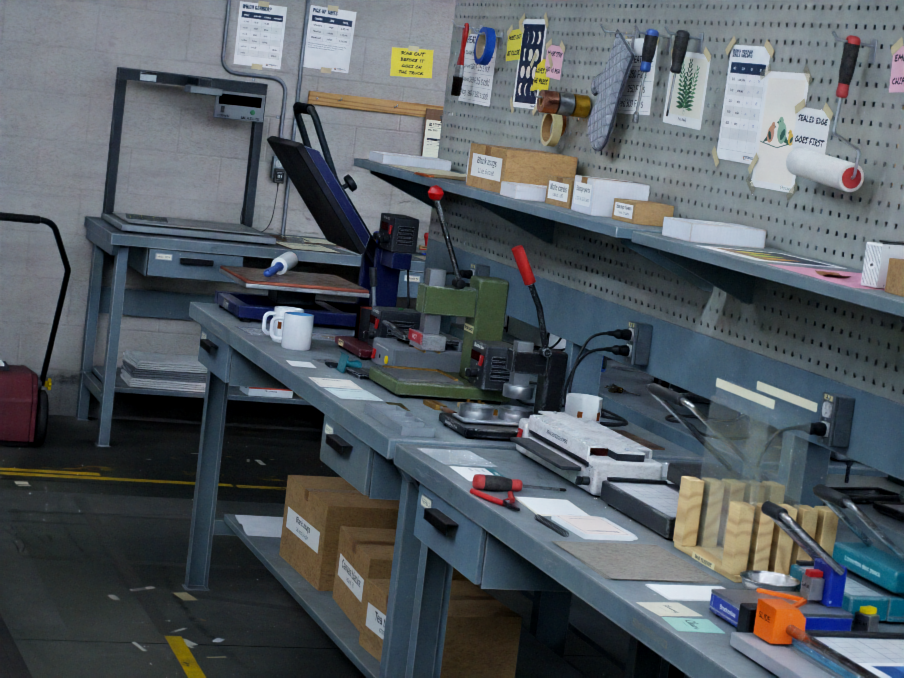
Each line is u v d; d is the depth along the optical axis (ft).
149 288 31.229
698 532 12.362
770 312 14.943
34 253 30.631
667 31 16.264
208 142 31.175
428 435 15.183
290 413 32.187
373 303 19.649
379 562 17.765
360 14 31.593
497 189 18.190
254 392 30.009
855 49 13.745
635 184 16.448
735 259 13.464
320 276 21.656
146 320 31.287
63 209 30.666
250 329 20.028
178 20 30.769
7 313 30.640
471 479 13.756
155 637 19.971
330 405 16.454
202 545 22.009
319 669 19.566
